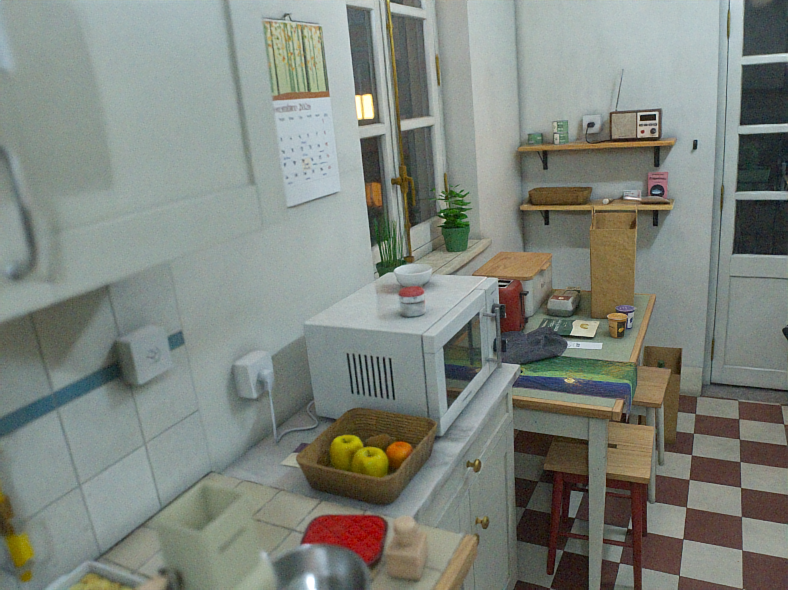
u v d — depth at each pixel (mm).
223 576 667
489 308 1668
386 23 2210
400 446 1331
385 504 1211
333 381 1514
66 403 1031
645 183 3097
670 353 3059
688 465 2699
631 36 2920
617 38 2950
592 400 1813
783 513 2326
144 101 759
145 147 765
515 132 3227
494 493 1755
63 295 669
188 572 667
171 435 1244
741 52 2848
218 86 871
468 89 2651
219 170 884
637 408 2418
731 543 2209
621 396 1811
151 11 758
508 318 2304
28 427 970
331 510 1185
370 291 1700
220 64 871
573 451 2081
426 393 1405
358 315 1515
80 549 1064
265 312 1502
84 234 688
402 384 1423
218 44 865
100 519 1100
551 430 1913
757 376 3257
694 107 2891
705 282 3108
